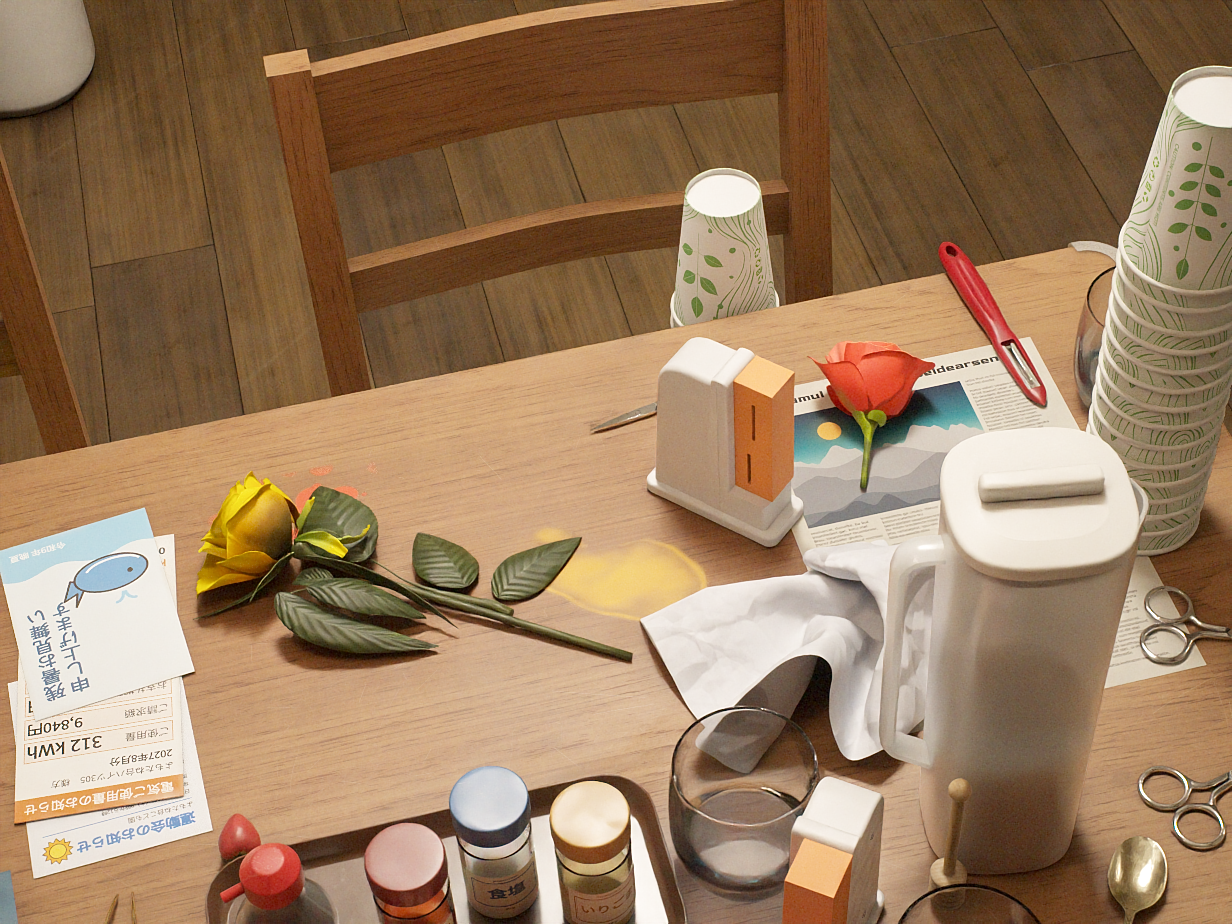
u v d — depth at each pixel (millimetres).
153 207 2752
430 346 2557
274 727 1331
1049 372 1502
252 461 1483
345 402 1516
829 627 1304
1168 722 1301
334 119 1613
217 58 2957
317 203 1642
